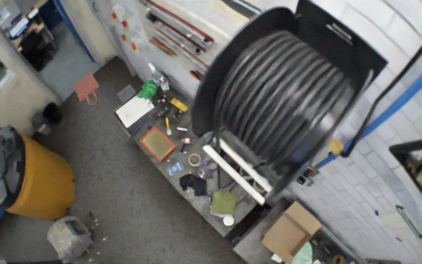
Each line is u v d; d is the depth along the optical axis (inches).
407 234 26.46
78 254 81.57
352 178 33.97
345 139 29.71
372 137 24.50
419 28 10.52
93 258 86.91
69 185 95.71
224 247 90.06
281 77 14.83
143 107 75.91
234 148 69.81
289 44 15.57
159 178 102.48
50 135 112.54
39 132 113.66
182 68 61.88
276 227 63.75
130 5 56.15
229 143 70.46
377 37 15.44
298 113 14.21
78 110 117.98
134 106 76.20
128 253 88.88
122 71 126.76
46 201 77.23
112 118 114.95
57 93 124.03
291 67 14.85
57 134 112.60
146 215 95.99
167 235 92.51
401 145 16.68
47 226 91.73
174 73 70.30
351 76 21.39
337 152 17.40
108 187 100.96
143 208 97.22
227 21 32.34
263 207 96.22
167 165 68.34
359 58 18.82
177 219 95.28
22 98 91.21
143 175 103.12
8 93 80.23
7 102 82.45
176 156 69.35
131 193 99.89
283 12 16.30
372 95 20.65
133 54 95.56
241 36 14.58
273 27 17.08
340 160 33.99
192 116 17.97
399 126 19.30
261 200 25.26
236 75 16.09
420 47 10.90
